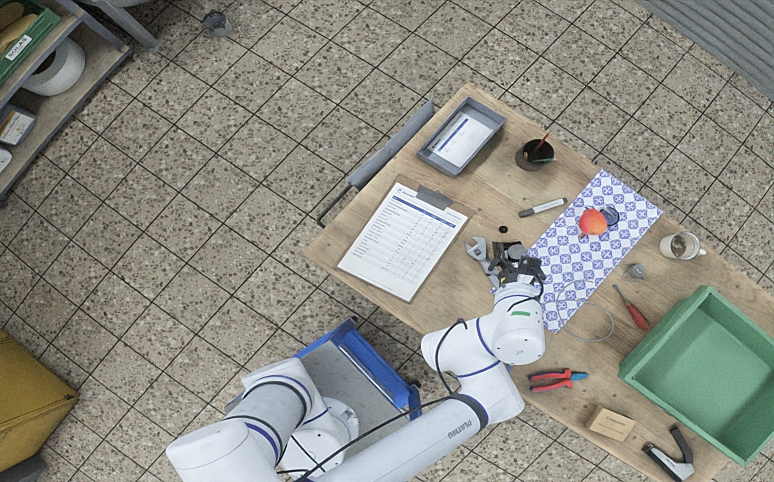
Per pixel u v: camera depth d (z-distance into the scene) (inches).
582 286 61.71
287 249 97.30
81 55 92.46
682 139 98.32
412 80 98.63
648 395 55.00
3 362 84.67
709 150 98.25
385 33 99.02
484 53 98.89
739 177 98.05
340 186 97.78
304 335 96.67
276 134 98.16
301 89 98.52
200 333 96.63
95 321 96.65
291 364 56.49
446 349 47.39
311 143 98.10
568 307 61.60
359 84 98.58
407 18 99.16
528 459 95.77
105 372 96.25
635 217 62.05
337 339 70.21
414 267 61.64
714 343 61.29
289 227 97.46
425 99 98.48
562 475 95.63
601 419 59.16
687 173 98.04
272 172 97.87
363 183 66.29
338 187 97.77
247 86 98.54
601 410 59.35
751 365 61.18
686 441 60.97
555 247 61.89
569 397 61.21
